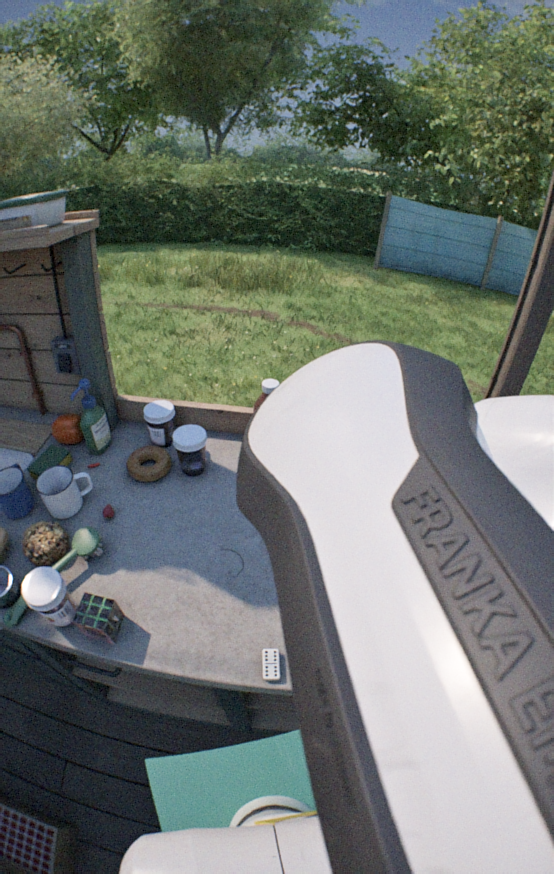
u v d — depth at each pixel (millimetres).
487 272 7464
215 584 617
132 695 977
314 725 52
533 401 194
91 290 706
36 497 690
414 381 112
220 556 666
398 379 117
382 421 104
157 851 139
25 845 448
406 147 9148
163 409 841
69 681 831
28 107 7151
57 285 698
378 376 119
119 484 766
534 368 4610
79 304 695
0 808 520
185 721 1029
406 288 6670
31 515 650
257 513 113
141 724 981
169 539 677
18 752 735
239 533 715
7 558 557
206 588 608
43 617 491
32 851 441
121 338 3882
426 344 4677
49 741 818
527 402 196
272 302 5195
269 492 108
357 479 92
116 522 685
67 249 622
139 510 720
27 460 781
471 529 66
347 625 65
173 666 484
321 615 68
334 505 91
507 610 50
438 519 71
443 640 53
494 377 959
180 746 948
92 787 736
